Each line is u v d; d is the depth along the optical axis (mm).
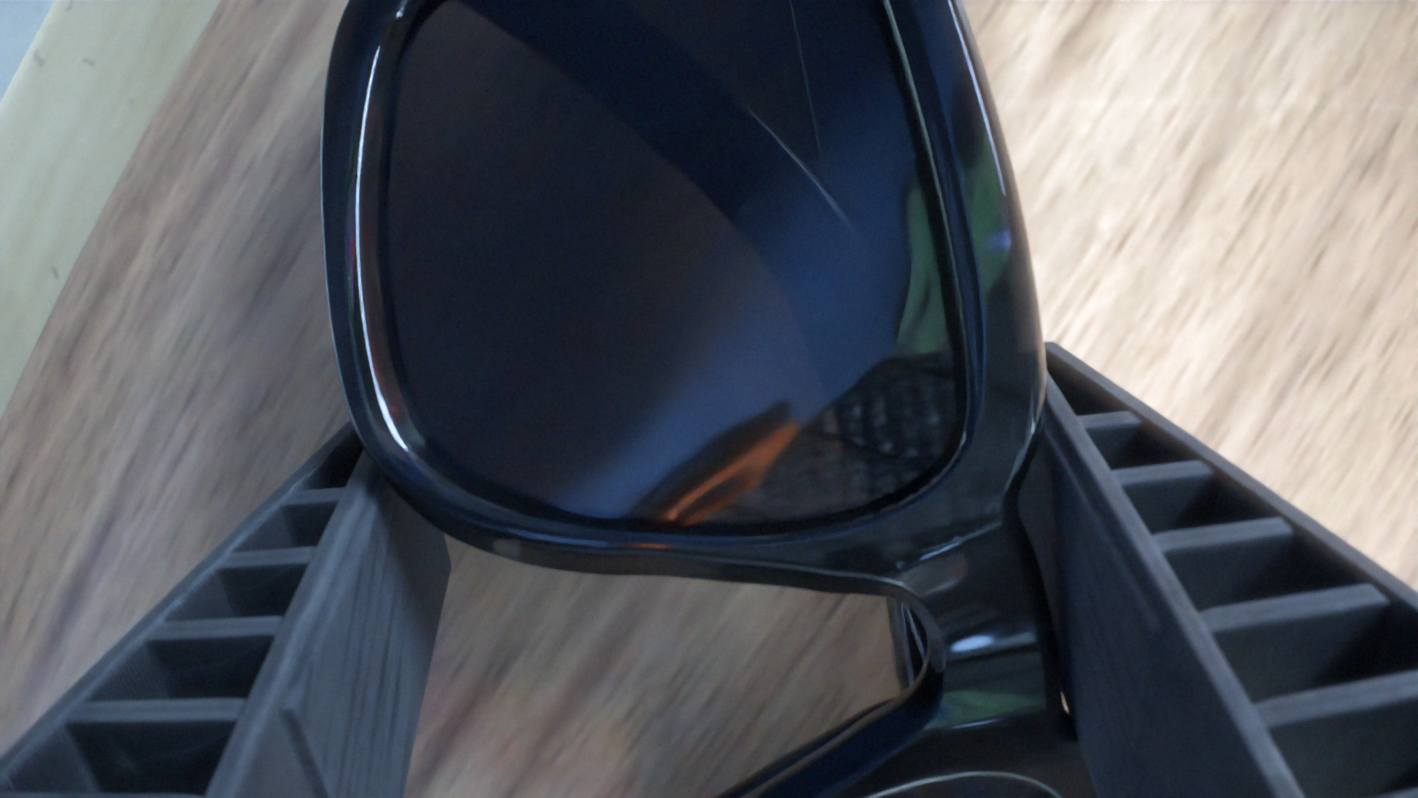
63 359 124
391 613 95
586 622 123
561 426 95
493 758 125
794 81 95
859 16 95
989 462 89
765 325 93
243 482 124
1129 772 77
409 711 96
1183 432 90
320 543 88
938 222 91
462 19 100
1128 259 116
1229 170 114
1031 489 100
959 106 90
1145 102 114
